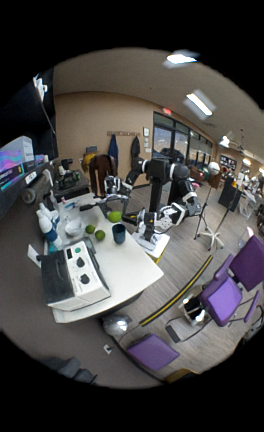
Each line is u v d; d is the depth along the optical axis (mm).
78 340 207
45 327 126
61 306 218
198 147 3809
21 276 187
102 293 298
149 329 655
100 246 605
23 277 195
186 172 507
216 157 5359
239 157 3649
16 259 200
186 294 937
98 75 455
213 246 1470
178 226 1910
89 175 656
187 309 769
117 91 1157
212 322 526
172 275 1171
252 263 412
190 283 1036
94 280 270
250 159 2876
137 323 722
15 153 88
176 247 1527
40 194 676
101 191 689
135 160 666
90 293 252
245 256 501
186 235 1719
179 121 2495
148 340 441
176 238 1675
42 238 517
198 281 1043
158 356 278
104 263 517
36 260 340
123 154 2423
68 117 1210
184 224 1953
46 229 474
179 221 451
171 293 980
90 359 118
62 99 812
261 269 294
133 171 683
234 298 399
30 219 417
